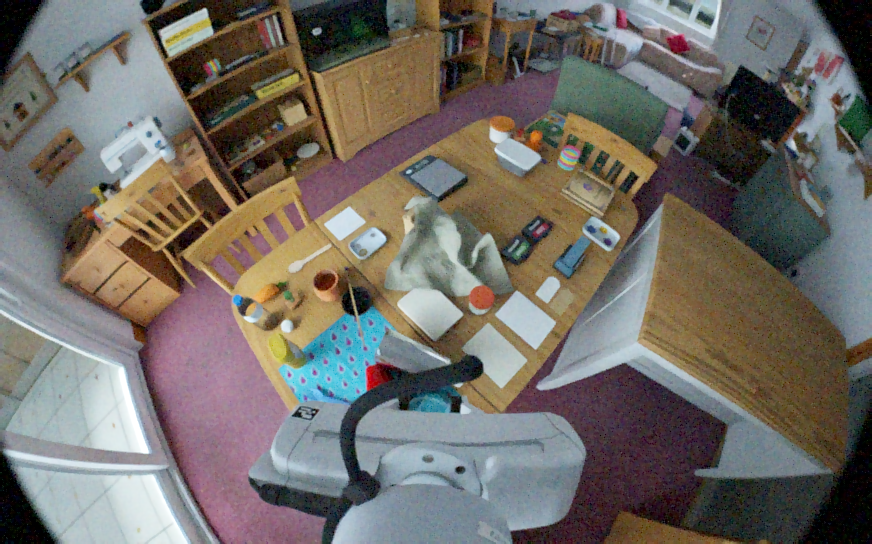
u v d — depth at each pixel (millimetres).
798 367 473
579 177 1035
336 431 161
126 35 752
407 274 844
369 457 139
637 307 730
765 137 1915
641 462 1100
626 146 994
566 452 132
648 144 1452
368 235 926
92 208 1058
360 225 951
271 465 133
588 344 981
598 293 1210
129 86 1000
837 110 859
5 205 532
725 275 661
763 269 668
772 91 1500
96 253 1001
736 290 632
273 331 760
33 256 700
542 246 903
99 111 929
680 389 1072
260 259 961
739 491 873
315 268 868
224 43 1266
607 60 3684
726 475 788
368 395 79
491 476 124
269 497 110
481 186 1043
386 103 2131
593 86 1435
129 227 1077
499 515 93
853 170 687
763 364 504
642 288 759
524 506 123
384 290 828
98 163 1081
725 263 684
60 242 970
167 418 1199
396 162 2230
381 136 2344
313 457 132
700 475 956
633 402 1273
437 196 975
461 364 70
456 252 818
